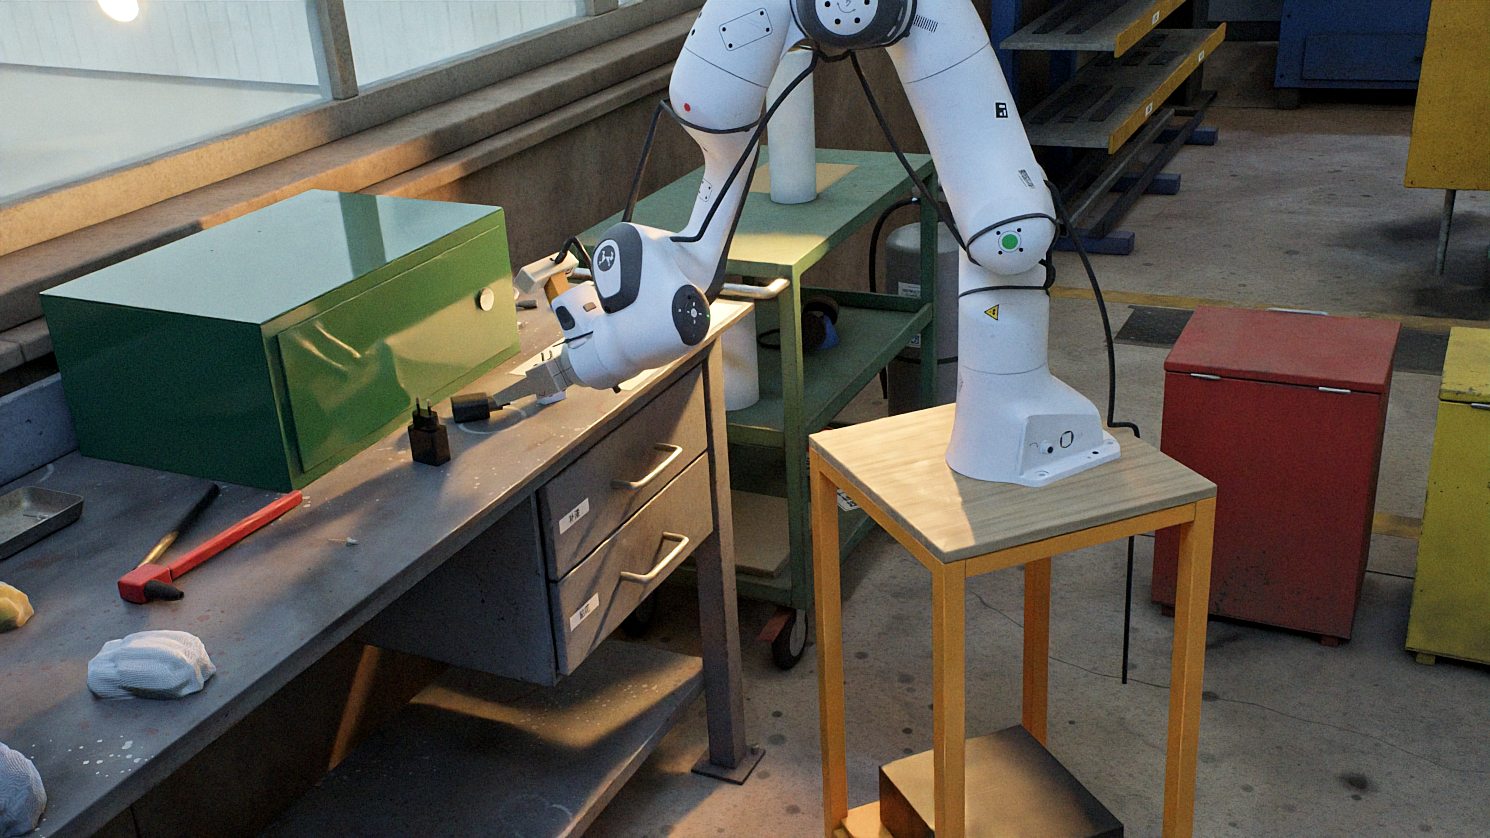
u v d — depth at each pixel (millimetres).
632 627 3090
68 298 1891
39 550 1765
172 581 1679
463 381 2141
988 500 1891
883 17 1689
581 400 2080
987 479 1938
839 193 2991
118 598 1652
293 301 1835
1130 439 2028
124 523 1815
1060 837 2124
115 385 1918
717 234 1896
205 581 1674
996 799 2203
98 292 1902
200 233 2122
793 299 2628
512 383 2151
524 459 1915
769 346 3224
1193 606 1957
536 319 2391
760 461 3482
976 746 2318
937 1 1732
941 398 3561
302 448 1855
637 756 2453
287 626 1576
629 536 2225
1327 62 6668
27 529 1760
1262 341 2934
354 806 2373
